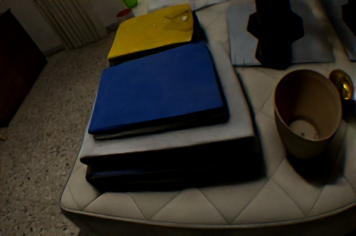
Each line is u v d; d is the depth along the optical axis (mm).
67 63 2527
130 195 431
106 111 462
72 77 2216
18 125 2249
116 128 418
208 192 307
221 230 255
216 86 294
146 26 652
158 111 360
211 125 292
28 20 2841
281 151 219
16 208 1434
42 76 2733
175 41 510
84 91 1897
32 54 2763
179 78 370
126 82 479
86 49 2458
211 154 298
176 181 368
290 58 255
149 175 394
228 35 480
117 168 436
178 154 334
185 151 322
